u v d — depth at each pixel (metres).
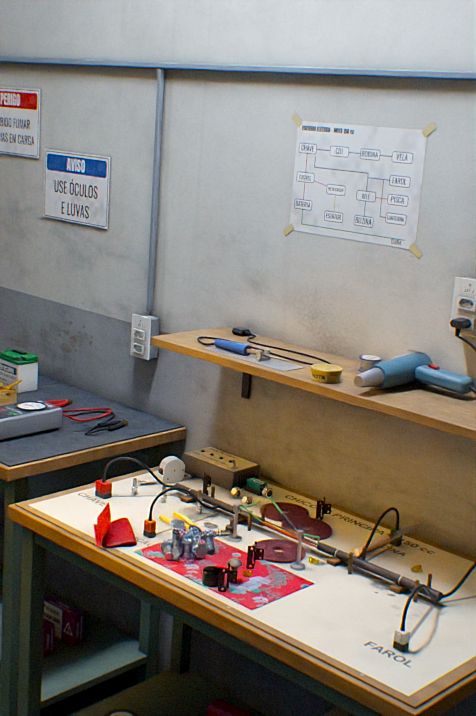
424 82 2.249
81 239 3.108
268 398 2.669
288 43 2.488
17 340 3.394
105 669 2.902
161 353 2.927
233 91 2.626
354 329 2.456
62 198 3.138
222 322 2.749
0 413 2.680
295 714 2.739
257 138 2.590
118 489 2.552
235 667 2.874
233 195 2.668
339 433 2.524
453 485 2.321
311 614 1.985
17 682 2.656
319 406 2.557
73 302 3.170
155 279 2.907
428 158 2.264
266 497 2.557
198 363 2.830
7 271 3.385
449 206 2.243
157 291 2.907
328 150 2.444
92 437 2.737
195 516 2.417
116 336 3.051
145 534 2.285
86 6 2.966
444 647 1.897
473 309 2.178
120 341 3.042
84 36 2.988
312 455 2.591
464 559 2.284
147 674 3.002
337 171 2.434
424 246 2.298
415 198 2.298
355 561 2.177
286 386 2.623
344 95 2.396
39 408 2.746
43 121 3.163
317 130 2.459
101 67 2.954
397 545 2.324
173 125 2.786
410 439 2.385
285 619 1.958
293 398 2.611
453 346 2.278
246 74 2.590
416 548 2.324
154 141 2.816
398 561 2.249
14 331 3.399
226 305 2.732
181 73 2.742
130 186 2.931
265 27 2.531
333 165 2.440
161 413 2.957
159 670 3.099
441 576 2.190
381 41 2.311
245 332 2.628
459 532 2.325
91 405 3.021
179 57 2.740
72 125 3.072
